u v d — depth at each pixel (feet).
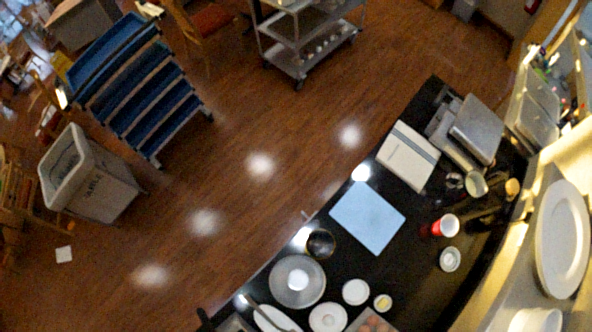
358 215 2.863
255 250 5.570
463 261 2.503
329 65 7.471
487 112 2.682
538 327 0.596
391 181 3.001
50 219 6.062
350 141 6.455
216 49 8.111
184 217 5.958
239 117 6.950
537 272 0.937
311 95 7.072
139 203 6.160
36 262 5.406
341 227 2.838
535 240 1.026
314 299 2.358
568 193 0.994
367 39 7.868
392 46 7.706
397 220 2.797
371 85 7.099
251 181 6.221
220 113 7.050
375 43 7.781
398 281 2.526
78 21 7.855
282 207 5.926
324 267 2.675
